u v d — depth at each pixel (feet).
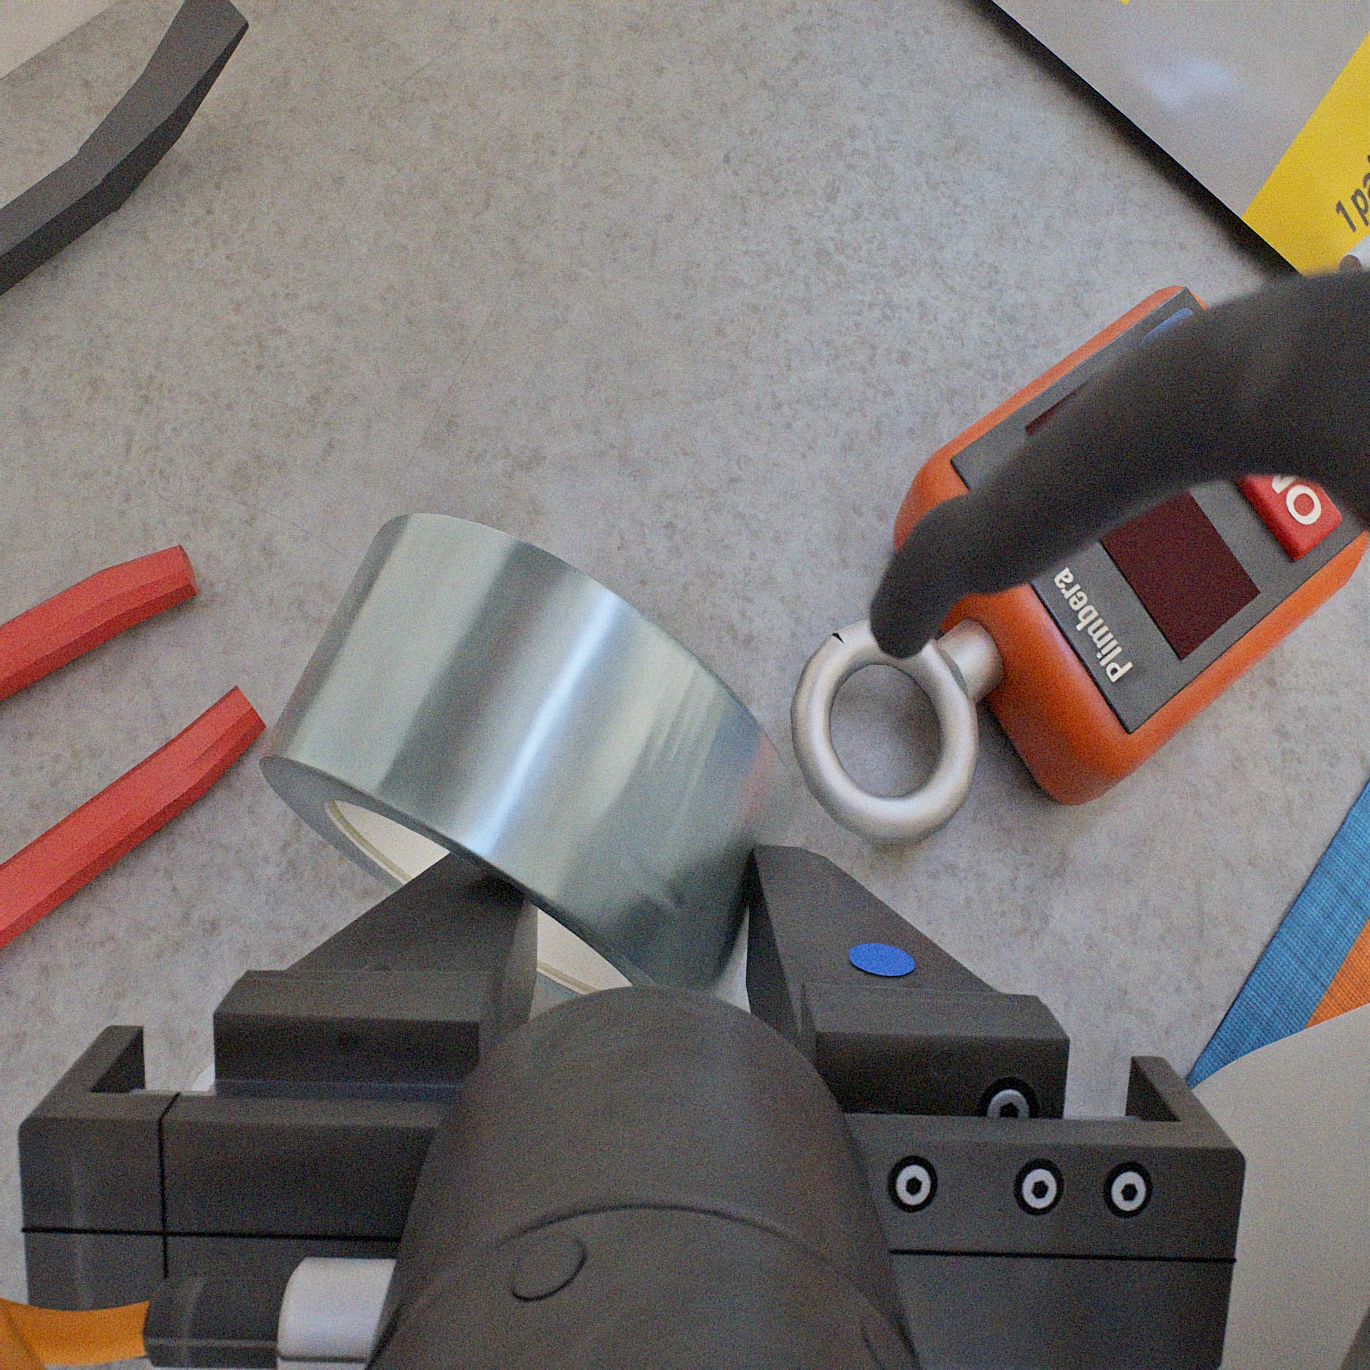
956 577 0.223
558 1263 0.287
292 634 1.031
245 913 0.955
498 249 1.174
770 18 1.302
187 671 1.012
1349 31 1.277
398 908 0.624
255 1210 0.434
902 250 1.223
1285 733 1.096
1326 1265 0.537
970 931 1.009
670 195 1.215
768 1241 0.302
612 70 1.258
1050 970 1.006
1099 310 1.224
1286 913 1.042
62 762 0.978
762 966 0.666
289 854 0.973
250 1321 0.389
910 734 1.059
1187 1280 0.455
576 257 1.180
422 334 1.136
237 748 0.967
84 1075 0.452
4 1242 0.867
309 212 1.166
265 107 1.199
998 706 1.027
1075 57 1.285
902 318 1.197
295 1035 0.462
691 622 1.072
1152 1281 0.454
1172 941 1.024
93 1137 0.427
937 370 1.181
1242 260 1.263
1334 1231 0.546
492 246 1.174
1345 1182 0.562
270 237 1.152
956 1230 0.447
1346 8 1.284
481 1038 0.473
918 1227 0.446
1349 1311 0.502
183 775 0.937
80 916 0.942
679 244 1.197
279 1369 0.386
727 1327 0.267
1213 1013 1.008
